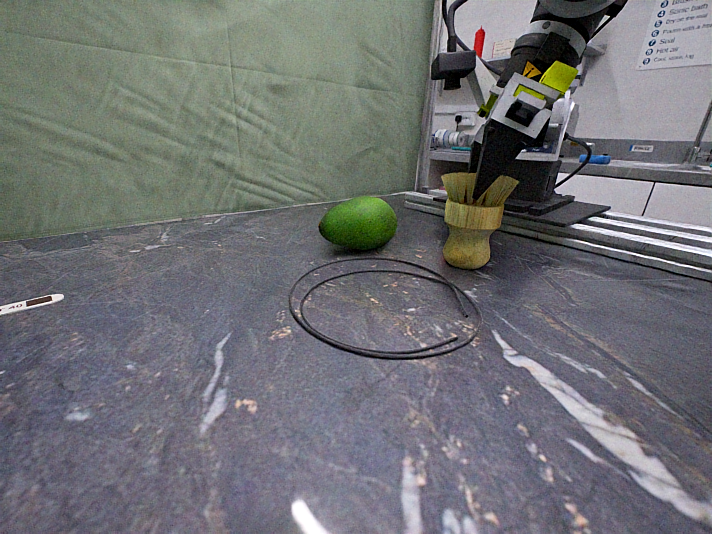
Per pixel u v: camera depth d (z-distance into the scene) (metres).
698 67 1.358
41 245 0.397
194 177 0.536
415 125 0.832
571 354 0.229
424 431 0.164
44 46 0.381
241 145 0.560
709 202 0.990
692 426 0.173
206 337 0.233
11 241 0.407
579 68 0.464
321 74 0.614
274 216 0.574
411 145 0.846
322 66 0.609
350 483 0.139
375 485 0.138
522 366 0.215
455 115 2.227
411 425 0.168
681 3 1.353
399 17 0.687
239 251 0.401
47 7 0.374
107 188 0.463
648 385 0.201
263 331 0.242
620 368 0.216
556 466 0.149
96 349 0.216
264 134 0.580
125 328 0.239
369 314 0.270
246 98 0.541
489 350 0.230
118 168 0.464
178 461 0.145
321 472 0.143
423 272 0.359
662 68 1.441
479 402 0.184
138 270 0.337
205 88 0.503
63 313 0.255
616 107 1.592
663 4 1.394
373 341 0.235
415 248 0.436
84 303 0.271
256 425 0.164
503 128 0.263
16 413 0.166
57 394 0.178
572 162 1.260
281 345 0.227
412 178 0.890
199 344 0.225
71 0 0.385
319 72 0.610
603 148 1.656
